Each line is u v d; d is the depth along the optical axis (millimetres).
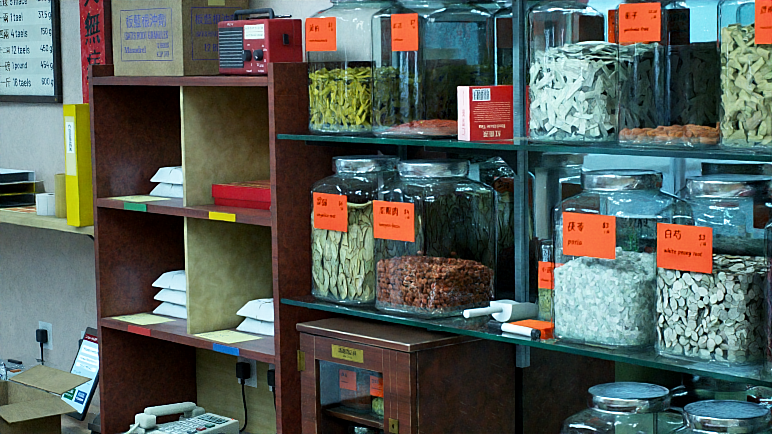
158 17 3826
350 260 3309
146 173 4098
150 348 4140
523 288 3299
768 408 2766
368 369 3232
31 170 4843
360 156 3429
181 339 3768
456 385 3220
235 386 4107
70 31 4606
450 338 3196
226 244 3827
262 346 3604
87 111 4103
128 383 4104
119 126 4037
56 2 4634
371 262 3311
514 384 3329
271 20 3527
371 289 3321
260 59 3542
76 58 4593
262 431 4033
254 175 3867
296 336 3507
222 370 4145
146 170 4097
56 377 4249
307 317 3523
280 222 3458
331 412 3420
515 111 3267
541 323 3008
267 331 3744
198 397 4239
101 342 4045
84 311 4672
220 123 3793
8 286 5013
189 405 4072
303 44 3801
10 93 4891
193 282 3772
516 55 3252
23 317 4955
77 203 4108
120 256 4064
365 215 3321
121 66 3961
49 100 4694
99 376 4065
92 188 4018
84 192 4112
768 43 2482
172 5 3779
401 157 3553
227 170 3815
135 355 4112
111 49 4438
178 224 4171
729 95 2557
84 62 4512
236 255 3848
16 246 4953
